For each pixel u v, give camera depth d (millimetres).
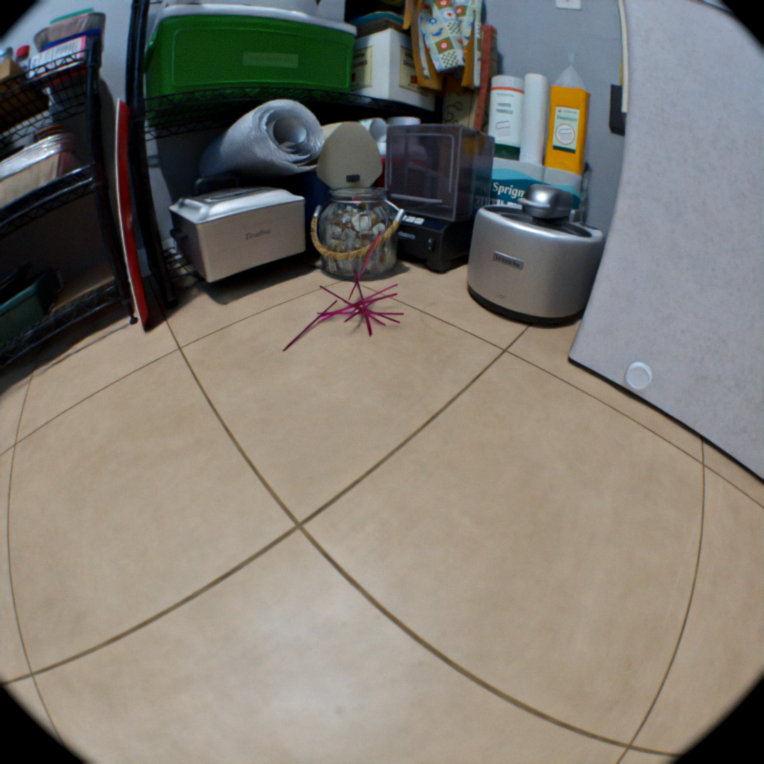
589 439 301
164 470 258
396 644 153
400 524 236
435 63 597
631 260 285
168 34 246
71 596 116
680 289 245
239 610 163
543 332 494
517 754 61
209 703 92
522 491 256
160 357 417
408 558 210
